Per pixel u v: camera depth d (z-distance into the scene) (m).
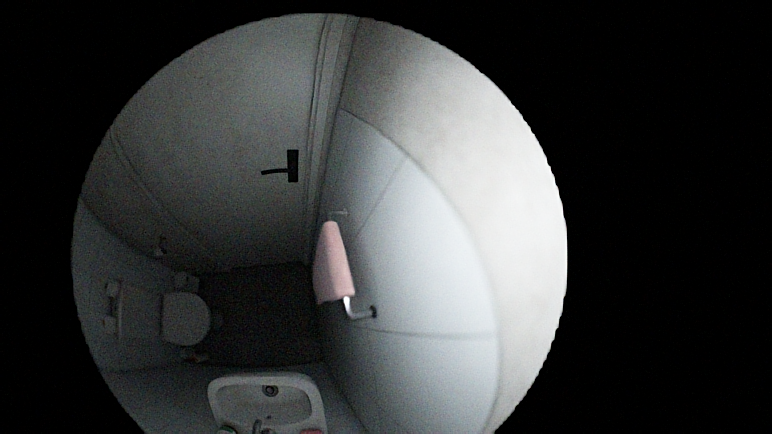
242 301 1.145
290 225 0.822
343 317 0.425
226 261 1.111
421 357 0.118
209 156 0.331
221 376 0.281
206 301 1.080
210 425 0.189
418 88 0.059
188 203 0.475
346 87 0.183
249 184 0.499
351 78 0.151
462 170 0.066
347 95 0.193
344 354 0.433
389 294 0.190
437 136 0.075
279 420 0.254
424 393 0.096
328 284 0.289
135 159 0.163
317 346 1.070
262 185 0.520
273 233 0.867
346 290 0.231
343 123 0.246
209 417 0.232
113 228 0.280
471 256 0.072
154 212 0.385
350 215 0.306
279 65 0.135
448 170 0.079
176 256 0.784
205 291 1.117
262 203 0.616
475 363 0.053
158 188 0.332
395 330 0.174
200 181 0.405
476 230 0.068
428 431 0.059
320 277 0.354
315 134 0.330
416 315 0.135
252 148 0.362
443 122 0.061
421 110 0.075
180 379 0.445
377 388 0.205
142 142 0.136
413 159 0.114
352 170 0.259
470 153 0.053
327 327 0.723
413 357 0.131
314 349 1.056
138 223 0.383
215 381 0.260
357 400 0.305
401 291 0.164
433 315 0.111
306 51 0.104
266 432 0.201
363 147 0.199
